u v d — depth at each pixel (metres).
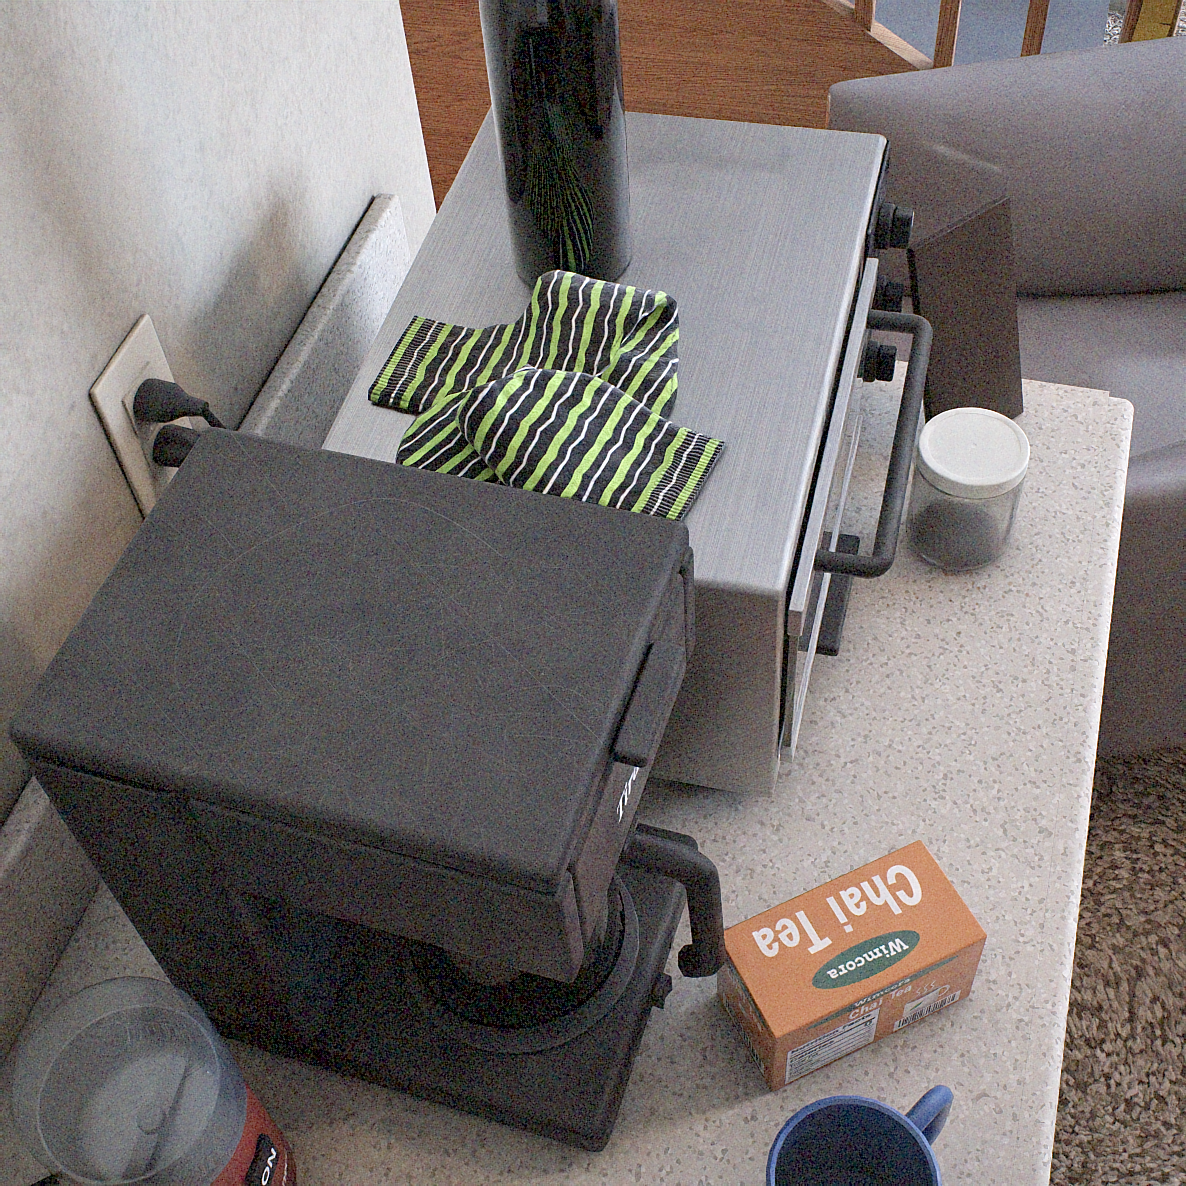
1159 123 1.741
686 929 0.906
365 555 0.682
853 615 1.041
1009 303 1.085
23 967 0.882
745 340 0.899
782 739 0.954
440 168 2.732
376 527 0.692
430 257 0.966
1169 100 1.740
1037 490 1.099
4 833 0.862
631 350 0.887
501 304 0.933
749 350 0.893
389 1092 0.857
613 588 0.661
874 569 0.818
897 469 0.859
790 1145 0.749
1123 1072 1.754
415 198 1.292
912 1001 0.832
